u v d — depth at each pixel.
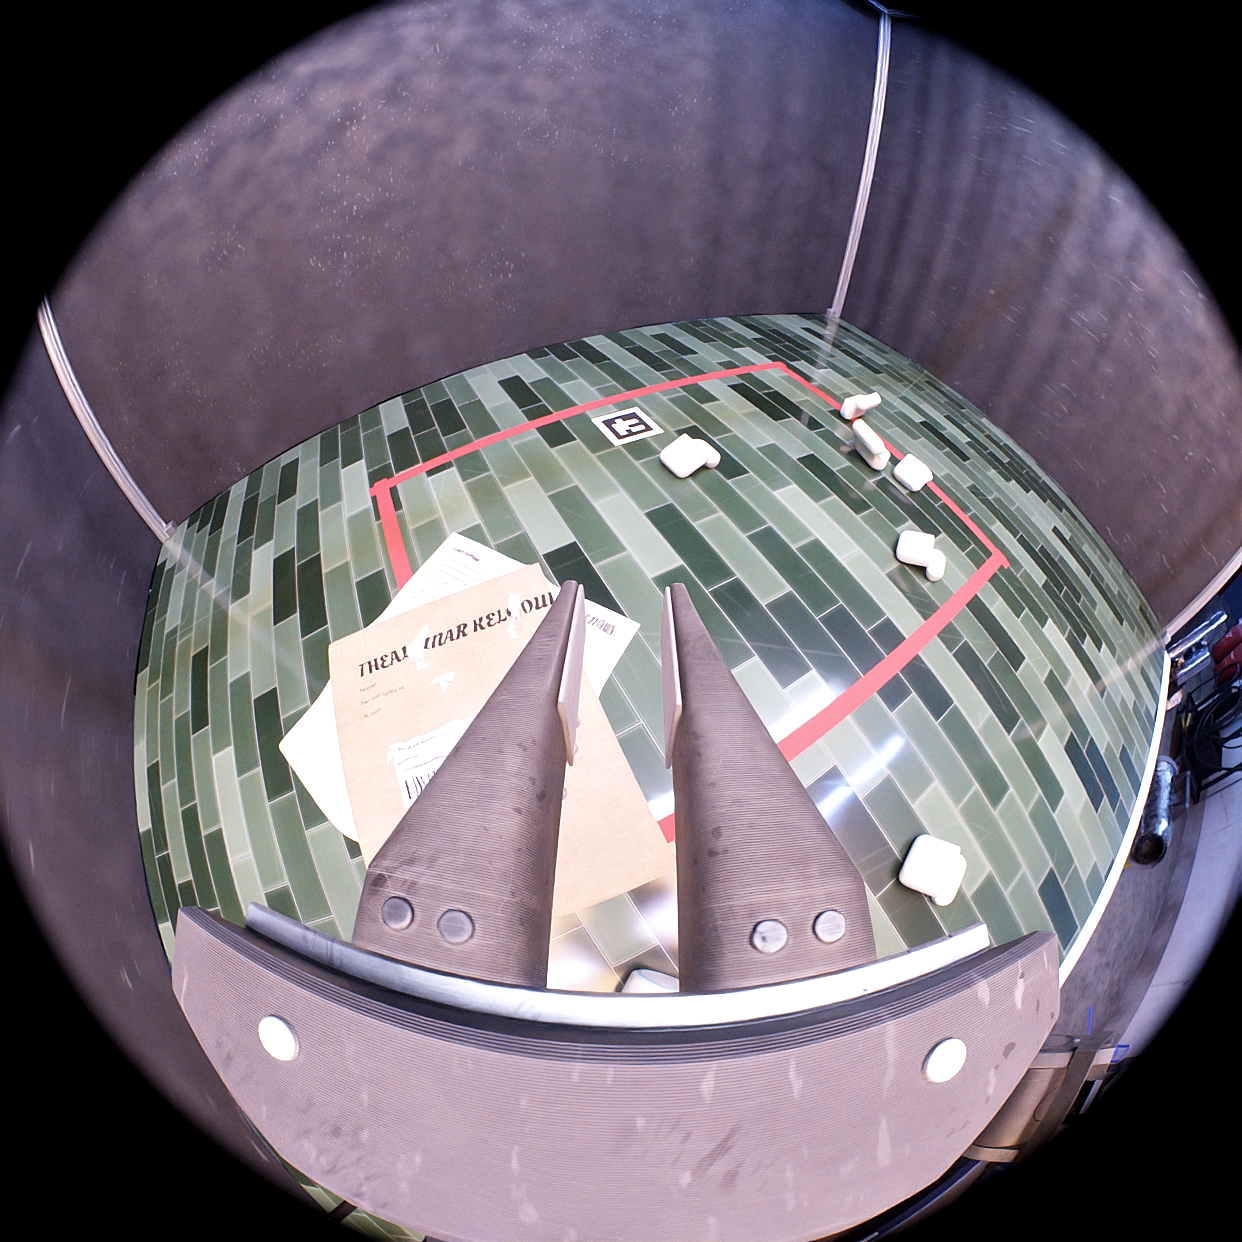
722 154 0.436
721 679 0.075
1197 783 0.694
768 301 0.774
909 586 0.401
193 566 0.402
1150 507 0.362
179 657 0.330
